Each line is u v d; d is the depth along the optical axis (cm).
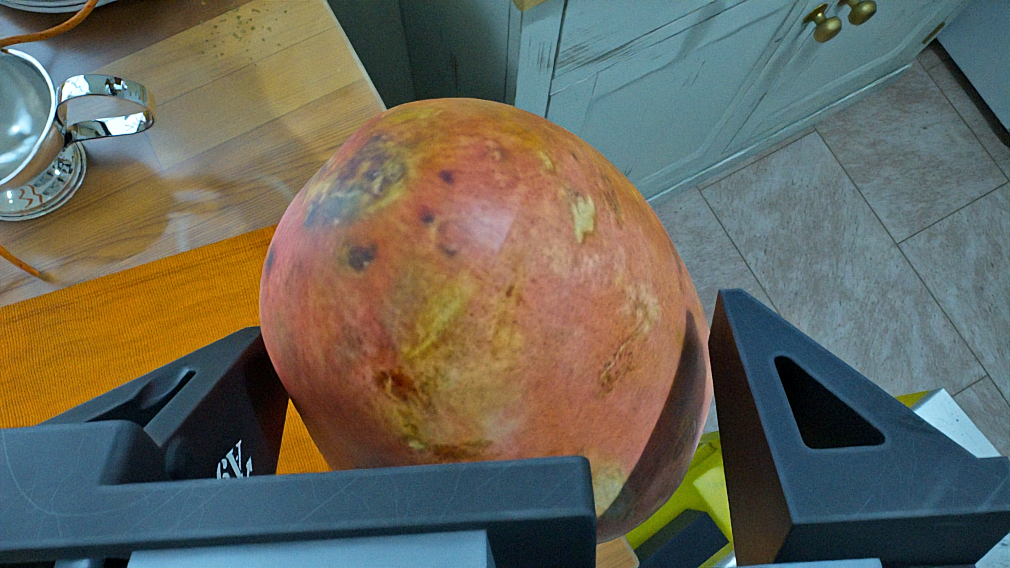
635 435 12.6
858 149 150.0
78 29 52.8
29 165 42.6
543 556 8.3
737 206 146.3
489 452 11.1
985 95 148.4
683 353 13.1
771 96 118.5
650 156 117.2
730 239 144.6
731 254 143.8
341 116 51.6
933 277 143.6
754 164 148.6
